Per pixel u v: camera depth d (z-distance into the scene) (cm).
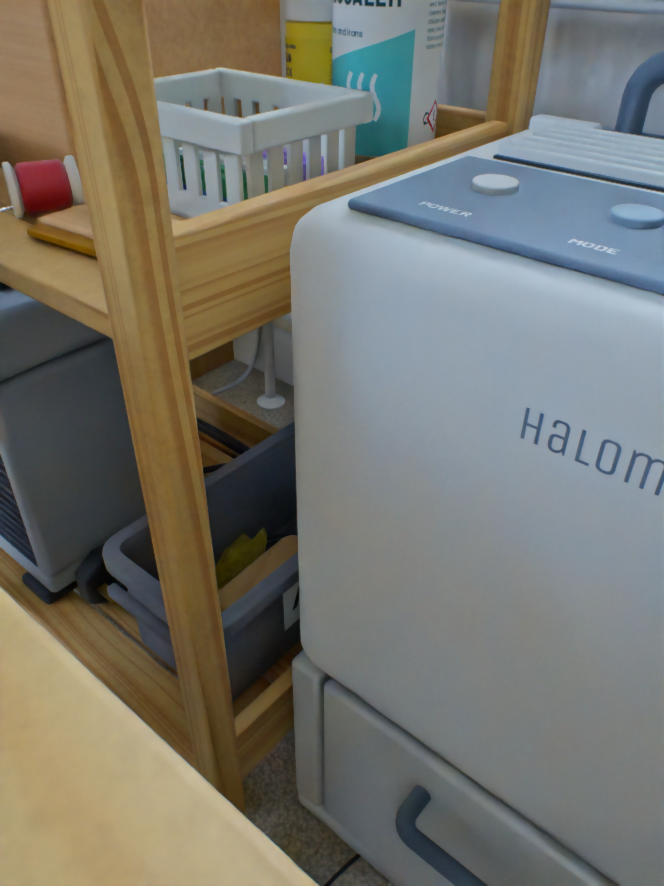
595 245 22.5
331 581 35.8
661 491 21.5
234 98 41.5
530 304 21.8
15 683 7.4
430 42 38.1
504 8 39.3
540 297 21.7
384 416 27.9
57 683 7.4
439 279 23.6
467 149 39.6
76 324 49.2
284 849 53.7
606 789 29.3
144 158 23.6
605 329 20.6
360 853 49.3
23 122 40.7
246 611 45.3
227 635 44.8
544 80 57.8
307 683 42.8
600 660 26.3
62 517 54.9
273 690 48.7
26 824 6.2
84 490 55.6
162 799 6.4
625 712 26.6
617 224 24.1
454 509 27.7
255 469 59.1
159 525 33.0
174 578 34.7
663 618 23.6
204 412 80.0
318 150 35.3
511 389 23.4
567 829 32.3
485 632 29.8
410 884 47.1
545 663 28.3
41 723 7.0
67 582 58.0
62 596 59.0
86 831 6.2
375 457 29.3
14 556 59.8
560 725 29.4
